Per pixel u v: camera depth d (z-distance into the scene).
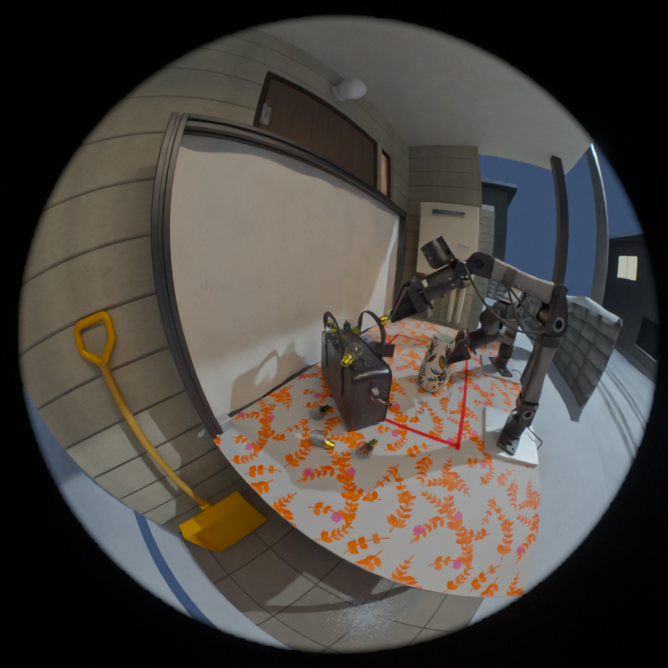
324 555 0.491
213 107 0.197
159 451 0.388
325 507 0.291
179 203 0.248
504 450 0.346
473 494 0.271
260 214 0.421
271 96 0.296
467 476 0.322
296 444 0.446
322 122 0.518
